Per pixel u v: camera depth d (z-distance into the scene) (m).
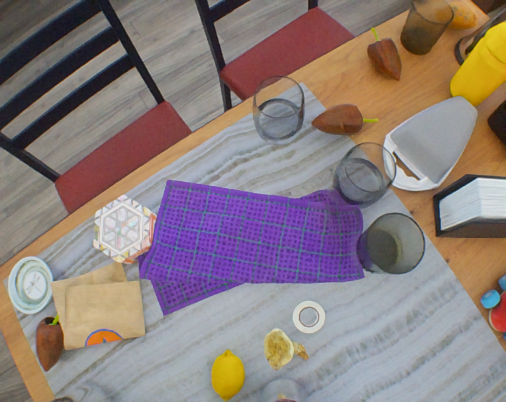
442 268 0.494
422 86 0.583
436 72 0.590
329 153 0.556
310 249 0.509
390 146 0.542
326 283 0.500
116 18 0.643
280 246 0.513
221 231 0.517
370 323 0.480
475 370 0.445
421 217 0.518
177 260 0.515
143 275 0.497
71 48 1.604
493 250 0.495
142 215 0.495
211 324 0.494
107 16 0.626
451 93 0.572
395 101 0.577
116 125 1.450
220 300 0.503
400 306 0.483
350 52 0.610
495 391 0.432
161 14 1.618
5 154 1.457
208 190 0.548
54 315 0.508
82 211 0.555
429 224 0.514
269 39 0.964
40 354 0.448
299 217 0.522
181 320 0.497
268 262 0.506
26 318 0.508
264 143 0.567
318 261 0.505
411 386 0.449
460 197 0.449
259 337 0.485
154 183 0.560
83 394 0.416
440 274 0.491
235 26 1.562
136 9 1.644
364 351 0.469
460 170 0.535
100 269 0.523
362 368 0.462
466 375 0.445
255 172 0.554
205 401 0.462
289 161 0.556
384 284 0.494
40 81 0.644
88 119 1.470
